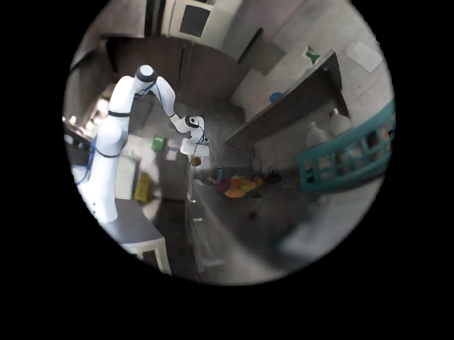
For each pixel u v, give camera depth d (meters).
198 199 0.274
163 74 1.778
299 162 0.230
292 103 0.498
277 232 0.059
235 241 0.055
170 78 1.911
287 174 0.579
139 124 1.722
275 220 0.094
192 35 0.760
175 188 1.491
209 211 0.155
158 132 1.942
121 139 0.168
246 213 0.145
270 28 1.030
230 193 0.296
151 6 0.287
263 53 0.960
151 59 1.372
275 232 0.061
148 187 1.120
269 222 0.093
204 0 0.652
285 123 0.723
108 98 1.278
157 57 1.376
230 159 1.039
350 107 0.259
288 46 0.860
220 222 0.108
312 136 0.249
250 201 0.227
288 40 0.856
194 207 0.382
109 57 0.481
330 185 0.109
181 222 0.683
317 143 0.223
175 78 1.933
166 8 0.399
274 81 1.059
